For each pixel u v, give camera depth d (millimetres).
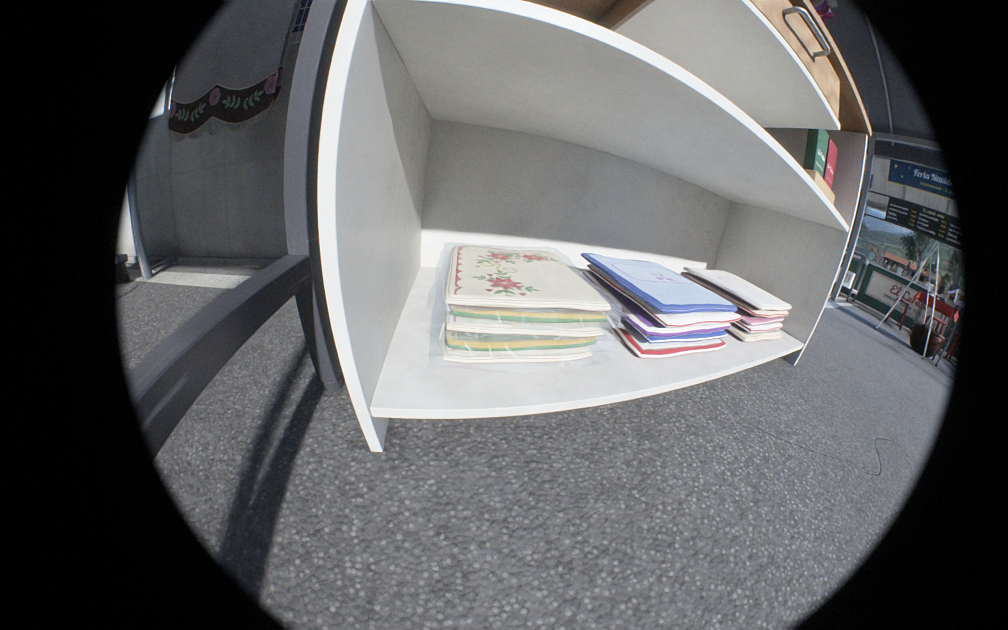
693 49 293
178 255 438
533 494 248
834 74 219
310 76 160
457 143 548
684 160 491
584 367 369
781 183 360
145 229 316
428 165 550
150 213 315
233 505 104
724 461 297
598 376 354
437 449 280
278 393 263
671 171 668
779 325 577
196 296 355
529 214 667
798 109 305
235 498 112
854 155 371
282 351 340
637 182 711
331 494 179
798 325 588
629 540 198
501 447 304
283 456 189
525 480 264
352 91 131
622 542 196
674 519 218
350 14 95
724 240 888
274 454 184
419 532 178
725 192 705
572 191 673
